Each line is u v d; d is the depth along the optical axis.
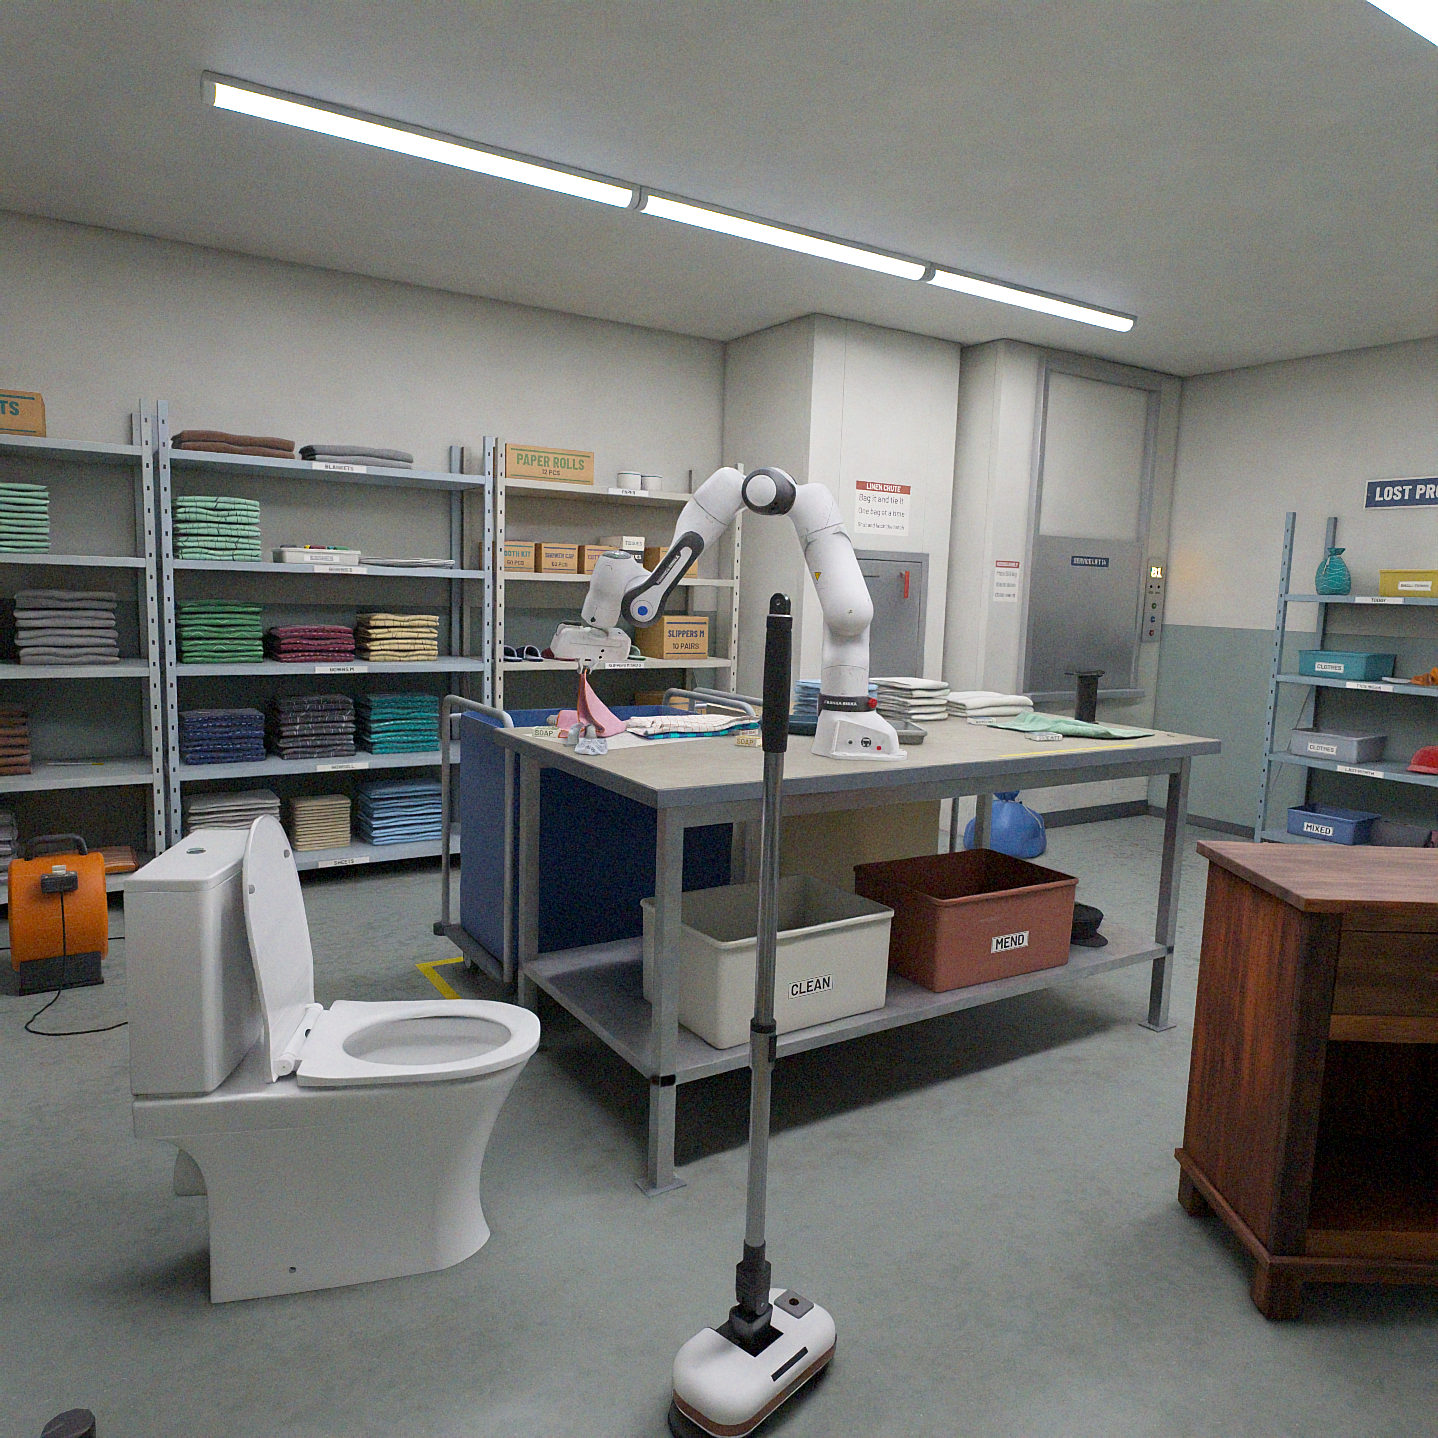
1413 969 1.734
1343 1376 1.688
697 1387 1.507
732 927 2.629
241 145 3.030
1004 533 5.157
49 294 3.757
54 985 3.037
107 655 3.735
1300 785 5.257
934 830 3.682
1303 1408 1.618
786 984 2.302
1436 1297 1.890
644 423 5.083
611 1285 1.848
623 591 2.516
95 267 3.821
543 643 4.940
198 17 2.333
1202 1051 2.070
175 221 3.716
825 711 2.419
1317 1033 1.747
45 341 3.768
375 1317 1.749
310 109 2.716
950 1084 2.646
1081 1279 1.907
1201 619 5.713
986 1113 2.505
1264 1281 1.820
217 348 4.063
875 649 5.071
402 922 3.740
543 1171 2.197
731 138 2.872
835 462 4.809
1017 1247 1.994
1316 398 5.153
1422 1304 1.870
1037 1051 2.855
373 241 3.865
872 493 4.947
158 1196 2.065
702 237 3.698
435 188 3.316
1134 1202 2.156
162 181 3.334
